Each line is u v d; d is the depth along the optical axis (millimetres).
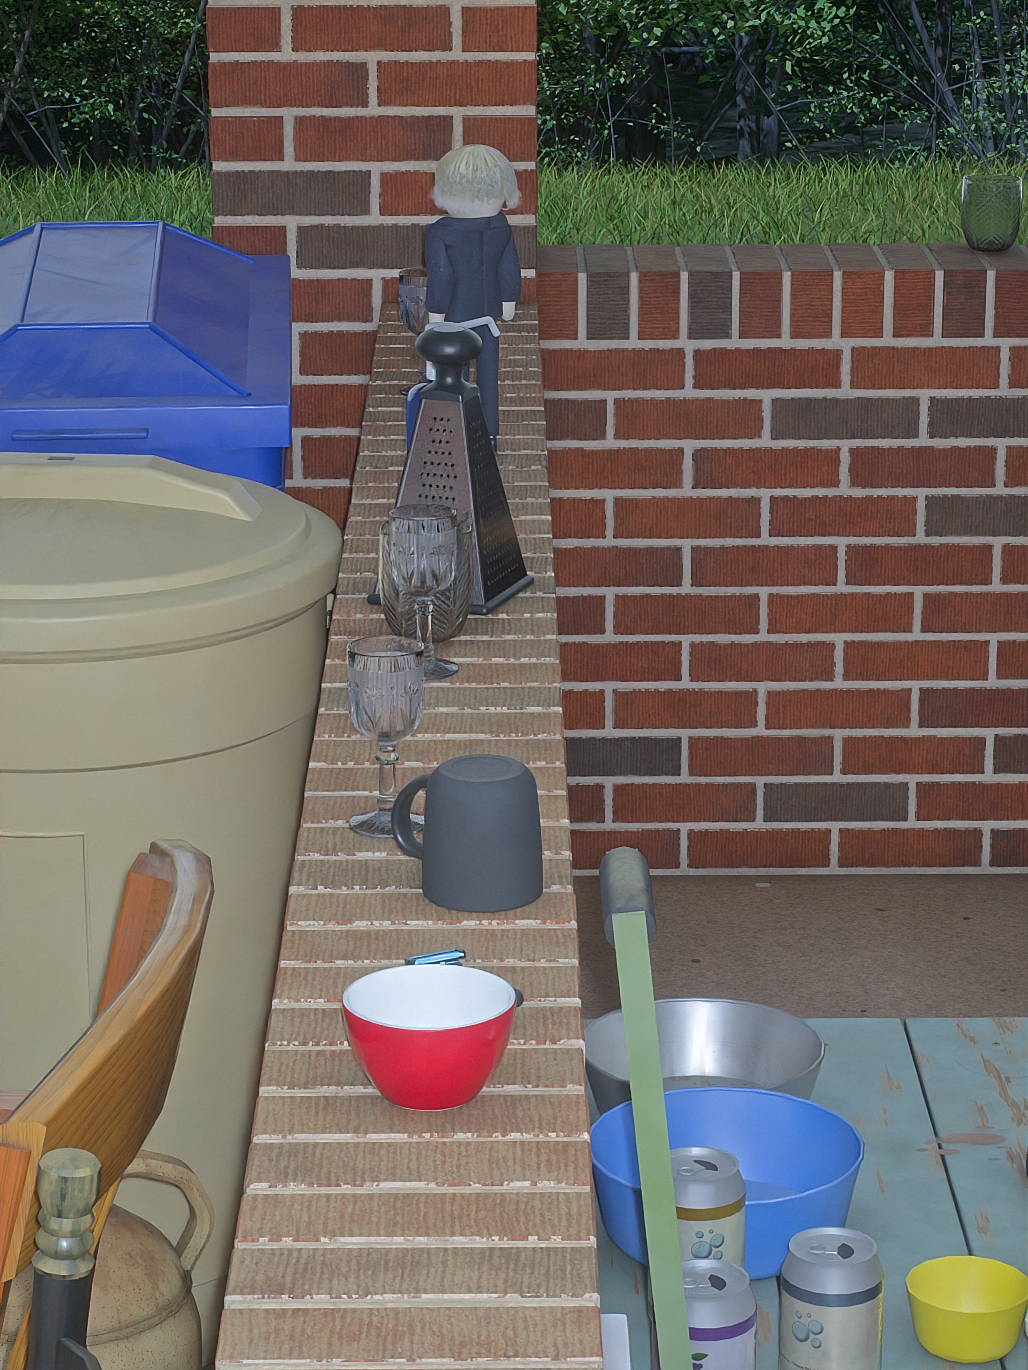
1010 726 5005
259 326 4160
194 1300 3292
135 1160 3246
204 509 3517
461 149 3674
